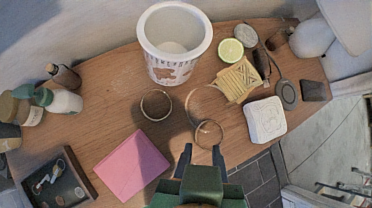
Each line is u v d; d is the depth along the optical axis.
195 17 0.213
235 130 0.335
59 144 0.258
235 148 0.332
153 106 0.307
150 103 0.306
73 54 0.266
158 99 0.310
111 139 0.284
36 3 0.108
